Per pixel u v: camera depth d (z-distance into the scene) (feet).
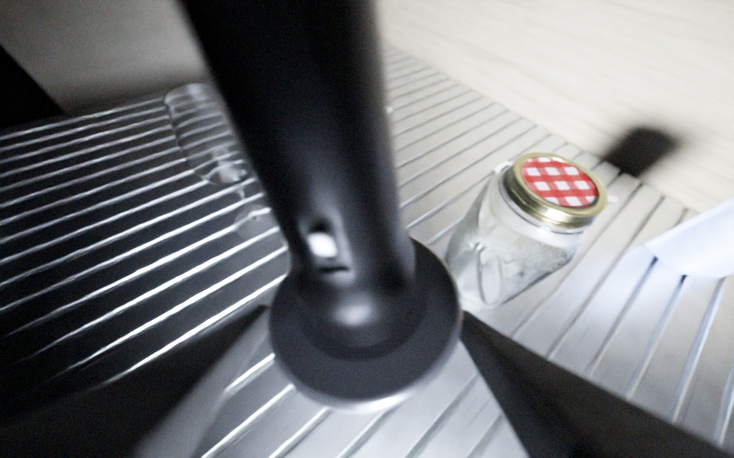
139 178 1.609
